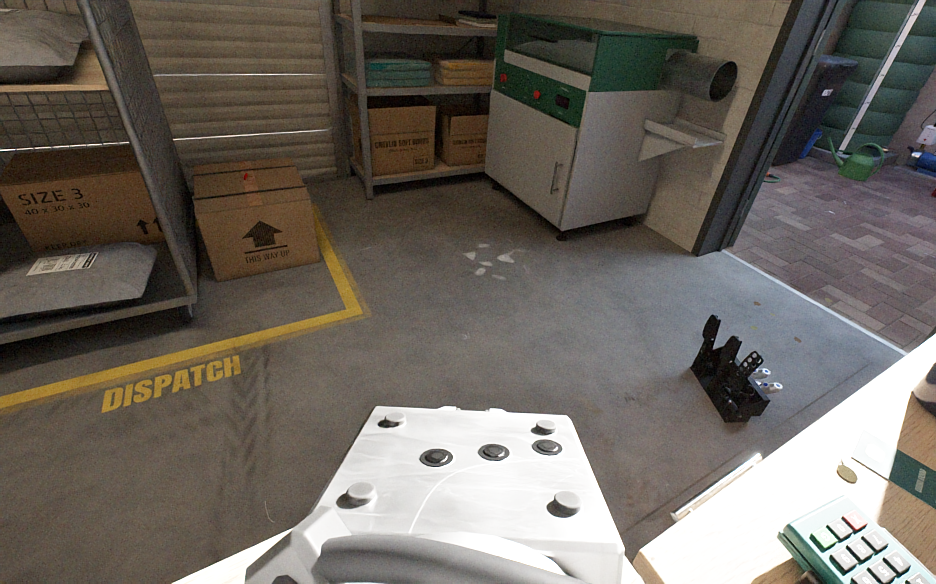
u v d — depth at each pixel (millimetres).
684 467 1256
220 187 1781
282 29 2193
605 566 83
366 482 94
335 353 1500
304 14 2206
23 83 1038
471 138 2716
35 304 1261
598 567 83
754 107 1900
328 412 1301
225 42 2109
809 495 421
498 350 1585
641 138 2160
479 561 55
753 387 1404
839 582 325
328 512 68
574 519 89
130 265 1427
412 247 2123
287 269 1879
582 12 2652
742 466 565
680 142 1963
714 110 2063
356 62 2115
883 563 336
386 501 91
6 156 1912
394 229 2254
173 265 1576
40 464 1097
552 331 1700
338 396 1352
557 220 2202
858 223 2890
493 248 2186
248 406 1293
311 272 1877
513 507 92
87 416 1218
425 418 130
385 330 1618
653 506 1152
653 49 1902
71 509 1017
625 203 2365
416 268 1976
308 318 1634
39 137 1941
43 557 934
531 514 90
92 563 934
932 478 448
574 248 2261
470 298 1827
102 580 910
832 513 369
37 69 1022
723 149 2065
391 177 2520
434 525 85
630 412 1404
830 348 1770
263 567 61
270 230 1760
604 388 1480
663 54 1946
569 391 1454
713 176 2137
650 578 358
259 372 1402
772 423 1420
